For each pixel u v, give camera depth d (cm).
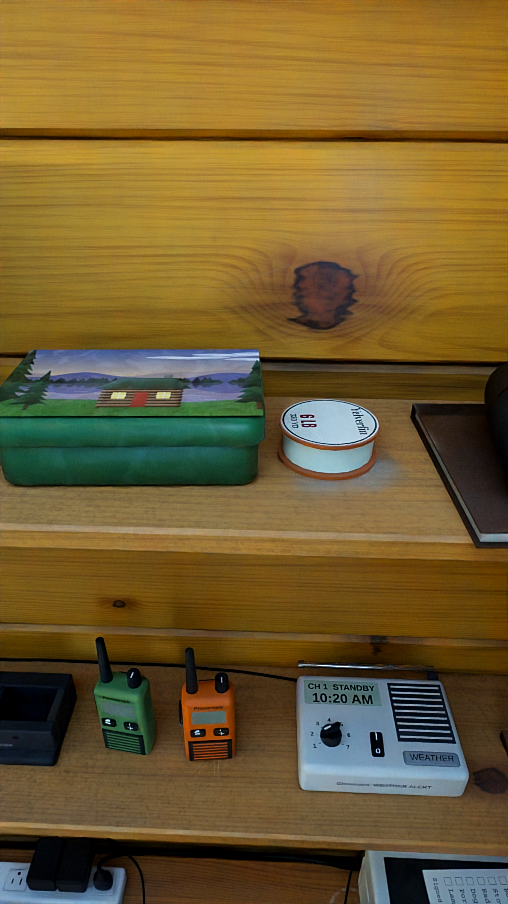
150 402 38.7
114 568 65.5
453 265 46.7
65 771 61.1
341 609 67.4
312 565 64.0
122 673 59.6
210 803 58.4
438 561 63.0
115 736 61.0
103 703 58.4
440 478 41.5
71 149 43.4
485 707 67.8
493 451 42.1
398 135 42.4
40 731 60.2
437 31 38.8
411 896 78.0
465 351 50.4
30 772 61.0
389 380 52.1
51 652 73.4
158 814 57.5
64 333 51.0
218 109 41.6
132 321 50.2
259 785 60.0
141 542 37.0
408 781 57.4
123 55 40.2
